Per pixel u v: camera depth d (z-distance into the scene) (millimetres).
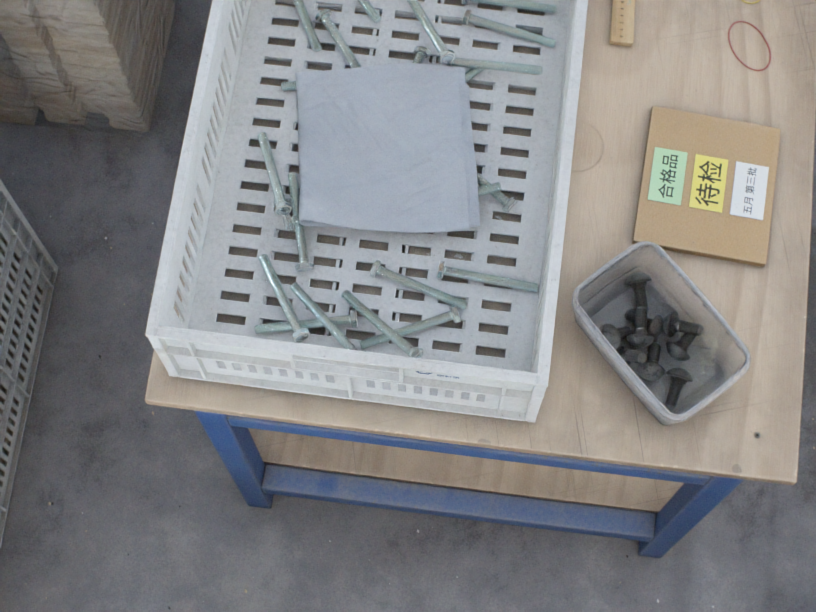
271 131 1792
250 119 1797
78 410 2525
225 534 2460
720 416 1697
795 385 1708
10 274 2392
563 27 1834
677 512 2081
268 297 1742
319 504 2476
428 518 2468
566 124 1623
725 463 1681
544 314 1557
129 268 2603
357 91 1780
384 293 1729
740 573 2438
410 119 1772
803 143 1802
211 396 1706
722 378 1710
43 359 2553
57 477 2490
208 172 1724
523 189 1768
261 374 1676
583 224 1769
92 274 2600
